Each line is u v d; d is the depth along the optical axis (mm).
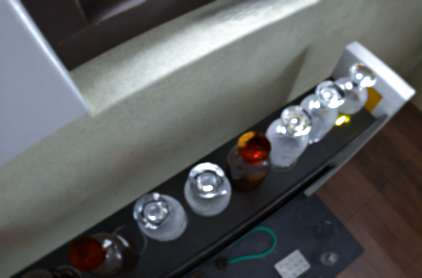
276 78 658
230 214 523
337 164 865
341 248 1102
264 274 1068
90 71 412
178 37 438
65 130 364
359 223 1912
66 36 358
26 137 326
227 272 1075
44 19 317
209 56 430
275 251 1107
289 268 1070
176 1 426
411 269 1746
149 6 403
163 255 491
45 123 329
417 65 2009
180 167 757
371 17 707
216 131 703
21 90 269
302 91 867
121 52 427
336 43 708
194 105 529
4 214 420
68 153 408
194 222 517
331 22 584
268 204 512
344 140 585
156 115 477
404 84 525
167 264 484
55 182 446
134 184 661
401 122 2268
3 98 260
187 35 440
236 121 730
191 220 518
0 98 258
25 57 242
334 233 1131
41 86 282
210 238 504
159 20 439
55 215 539
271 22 455
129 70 411
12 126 297
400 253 1801
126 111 417
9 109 276
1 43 215
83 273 474
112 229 511
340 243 1111
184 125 571
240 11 464
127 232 509
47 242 622
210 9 468
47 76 277
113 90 396
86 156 445
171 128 548
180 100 485
